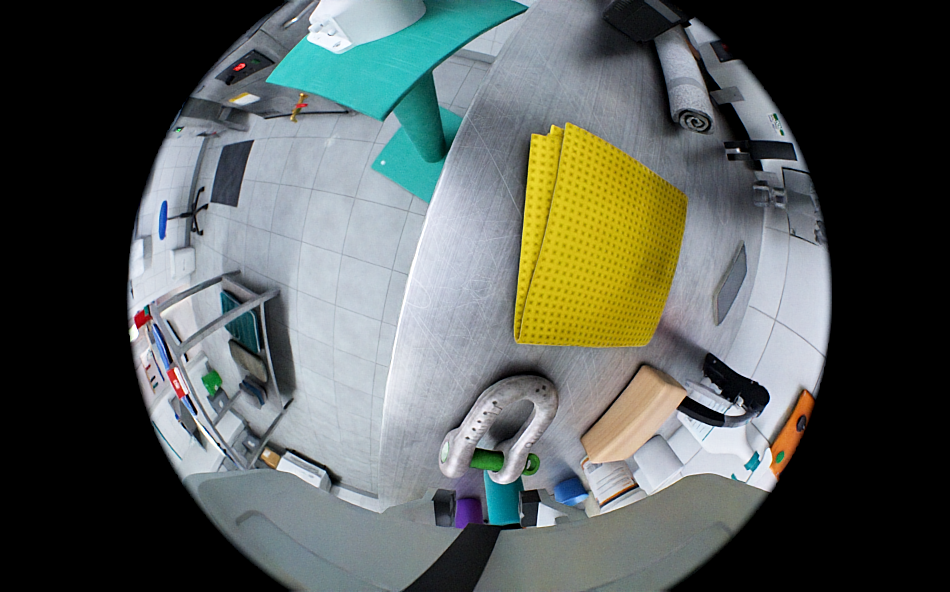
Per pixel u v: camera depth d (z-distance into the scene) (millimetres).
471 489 251
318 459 1594
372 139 812
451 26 130
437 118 507
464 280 147
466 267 145
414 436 195
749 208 142
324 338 1118
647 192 124
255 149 658
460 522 216
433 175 899
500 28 417
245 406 1316
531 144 114
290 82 121
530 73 100
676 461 194
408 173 884
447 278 146
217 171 585
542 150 115
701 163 124
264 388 994
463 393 178
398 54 144
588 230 131
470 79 743
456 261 143
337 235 947
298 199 850
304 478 1260
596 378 189
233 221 784
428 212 132
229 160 601
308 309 1051
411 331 156
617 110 111
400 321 153
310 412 1321
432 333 158
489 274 147
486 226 137
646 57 79
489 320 158
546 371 178
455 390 177
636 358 188
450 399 180
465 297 151
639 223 132
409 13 96
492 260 145
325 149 786
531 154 116
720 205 140
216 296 913
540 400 161
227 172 633
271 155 714
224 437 883
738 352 215
